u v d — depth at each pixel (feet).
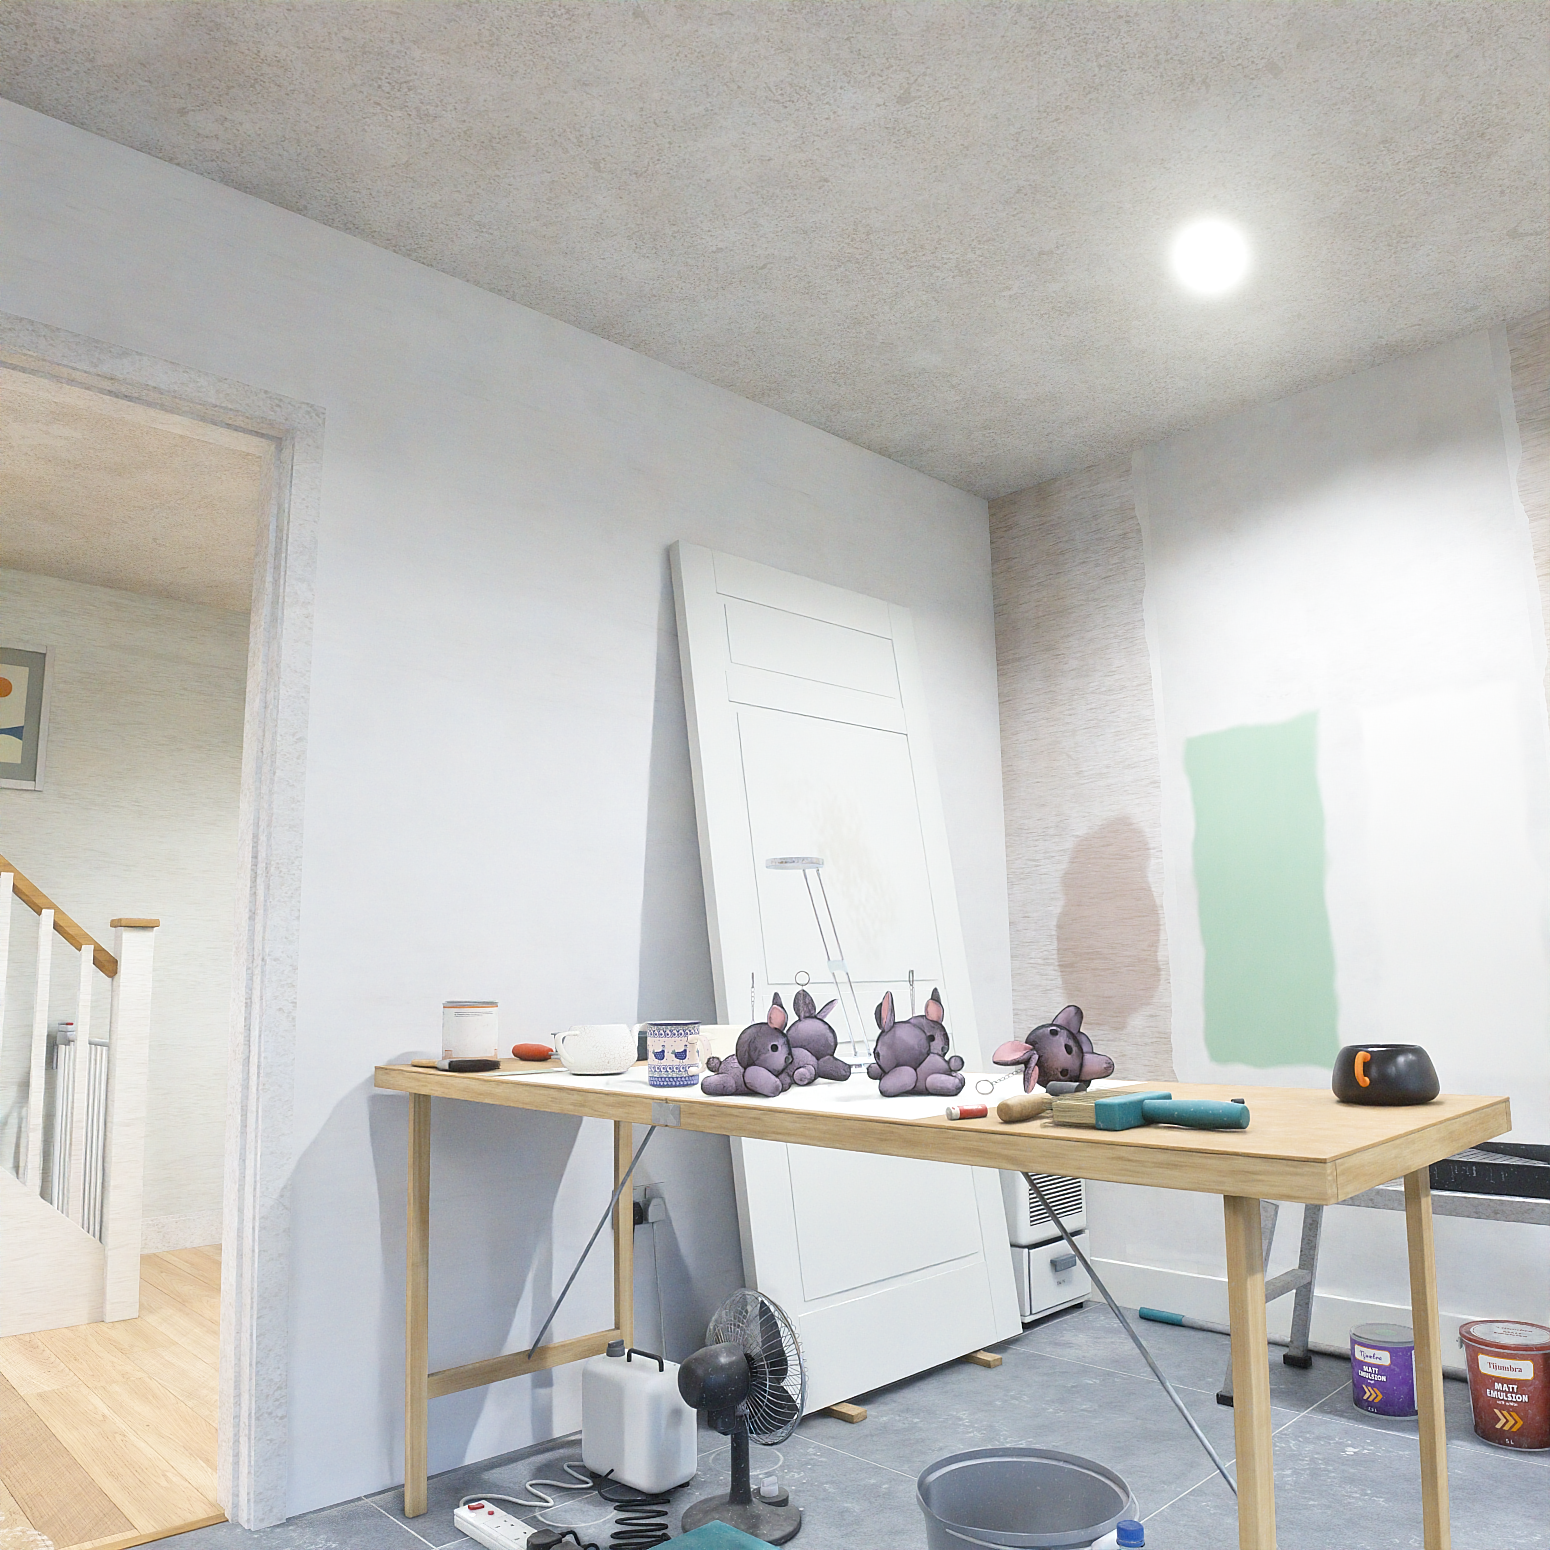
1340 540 10.310
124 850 14.008
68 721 13.752
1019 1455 5.634
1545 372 9.204
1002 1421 8.243
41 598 13.703
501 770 8.496
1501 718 9.235
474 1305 7.810
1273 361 10.131
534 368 9.140
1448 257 8.560
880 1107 4.804
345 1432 7.106
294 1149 7.142
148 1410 8.504
